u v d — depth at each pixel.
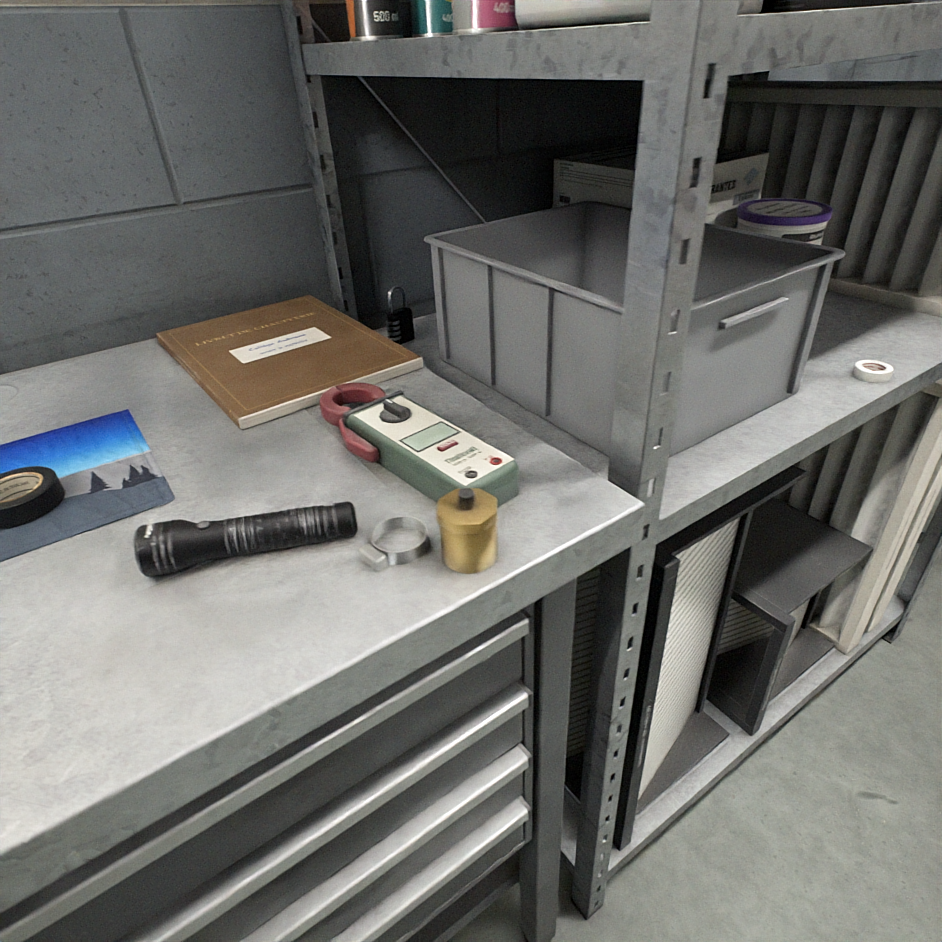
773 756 1.215
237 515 0.511
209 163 0.798
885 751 1.215
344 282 0.960
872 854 1.069
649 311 0.461
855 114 0.957
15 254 0.728
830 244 1.064
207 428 0.633
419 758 0.539
